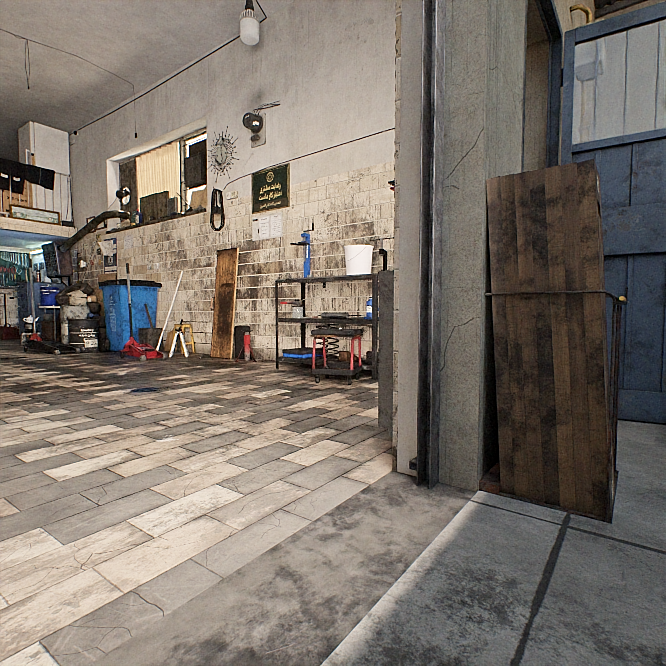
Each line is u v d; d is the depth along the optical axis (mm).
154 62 5496
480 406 1309
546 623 759
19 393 2881
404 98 1399
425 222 1337
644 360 2130
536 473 1232
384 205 3848
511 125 1497
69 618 771
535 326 1217
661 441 1823
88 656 686
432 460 1336
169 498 1266
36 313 7558
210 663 673
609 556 967
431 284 1366
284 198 4569
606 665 669
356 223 4037
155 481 1392
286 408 2440
